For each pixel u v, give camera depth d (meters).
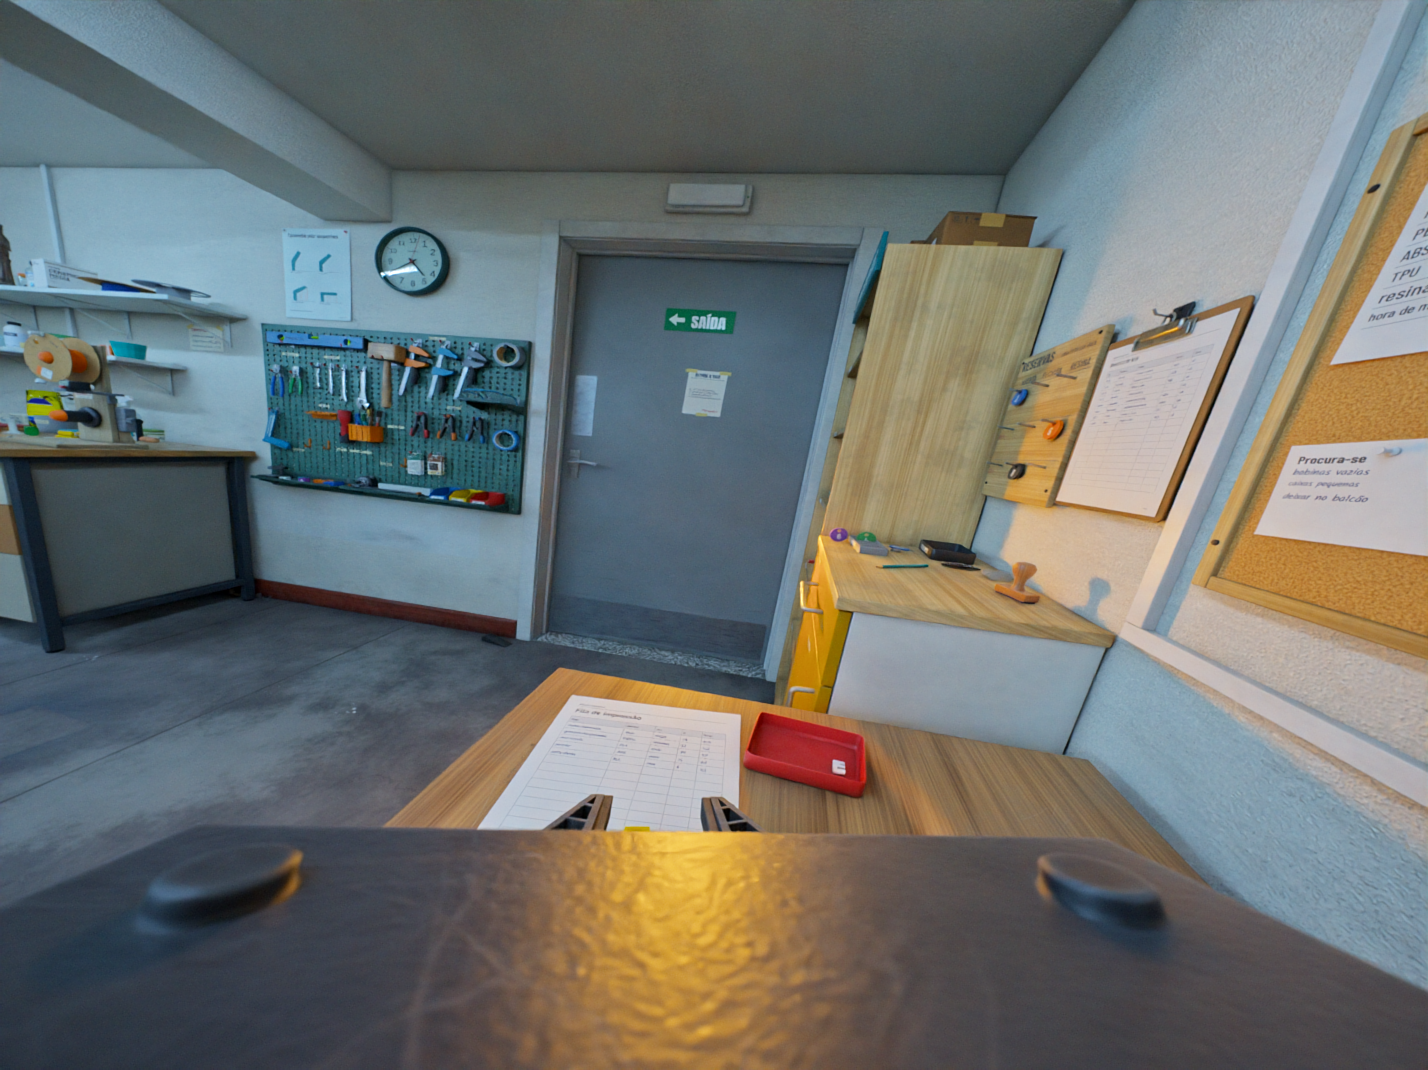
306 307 1.840
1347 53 0.448
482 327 1.741
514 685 1.639
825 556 0.890
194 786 1.083
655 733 0.520
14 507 1.441
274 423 1.941
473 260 1.692
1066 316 0.868
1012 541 0.897
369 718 1.386
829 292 1.615
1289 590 0.391
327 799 1.083
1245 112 0.555
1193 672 0.458
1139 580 0.569
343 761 1.205
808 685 0.803
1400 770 0.303
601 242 1.623
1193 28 0.679
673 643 2.012
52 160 1.846
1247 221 0.521
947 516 1.066
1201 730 0.455
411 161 1.607
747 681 1.826
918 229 1.439
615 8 0.963
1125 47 0.856
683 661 1.939
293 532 2.095
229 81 1.201
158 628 1.800
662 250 1.641
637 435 1.840
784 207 1.487
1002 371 0.984
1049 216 1.028
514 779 0.432
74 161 1.837
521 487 1.847
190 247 1.873
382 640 1.876
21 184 1.941
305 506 2.053
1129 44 0.844
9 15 0.916
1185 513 0.504
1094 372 0.713
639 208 1.560
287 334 1.829
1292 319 0.449
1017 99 1.097
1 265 1.806
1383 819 0.317
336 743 1.268
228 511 2.009
